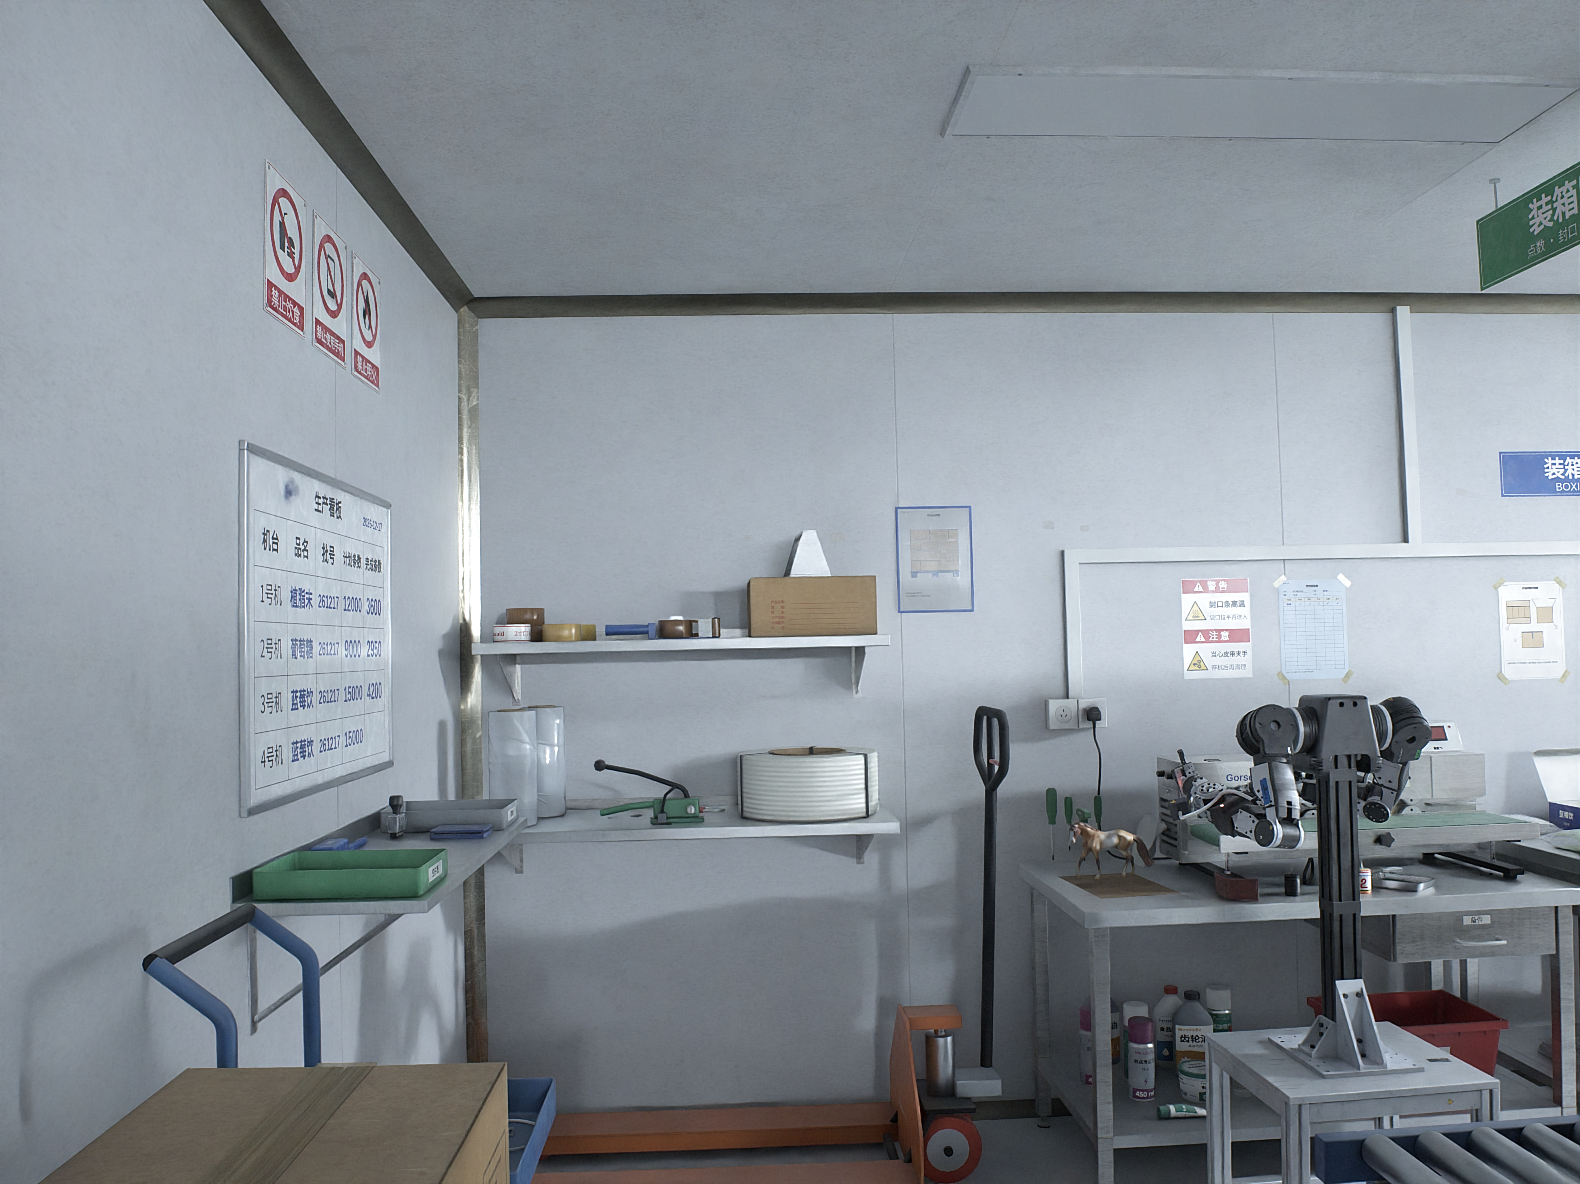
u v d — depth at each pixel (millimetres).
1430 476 3640
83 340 1423
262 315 1995
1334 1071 2424
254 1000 1887
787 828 3089
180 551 1679
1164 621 3583
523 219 2869
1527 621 3632
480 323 3533
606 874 3477
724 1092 3464
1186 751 3568
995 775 3056
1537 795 3611
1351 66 2156
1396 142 2470
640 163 2554
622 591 3516
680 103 2274
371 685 2559
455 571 3404
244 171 1921
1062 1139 3299
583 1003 3458
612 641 3190
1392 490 3633
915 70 2160
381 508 2660
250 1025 1870
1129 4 1939
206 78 1775
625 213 2848
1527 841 3207
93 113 1446
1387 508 3629
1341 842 2532
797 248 3131
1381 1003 3311
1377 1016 3305
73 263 1401
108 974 1448
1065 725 3512
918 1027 3086
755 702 3518
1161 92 2240
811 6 1933
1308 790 2780
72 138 1398
